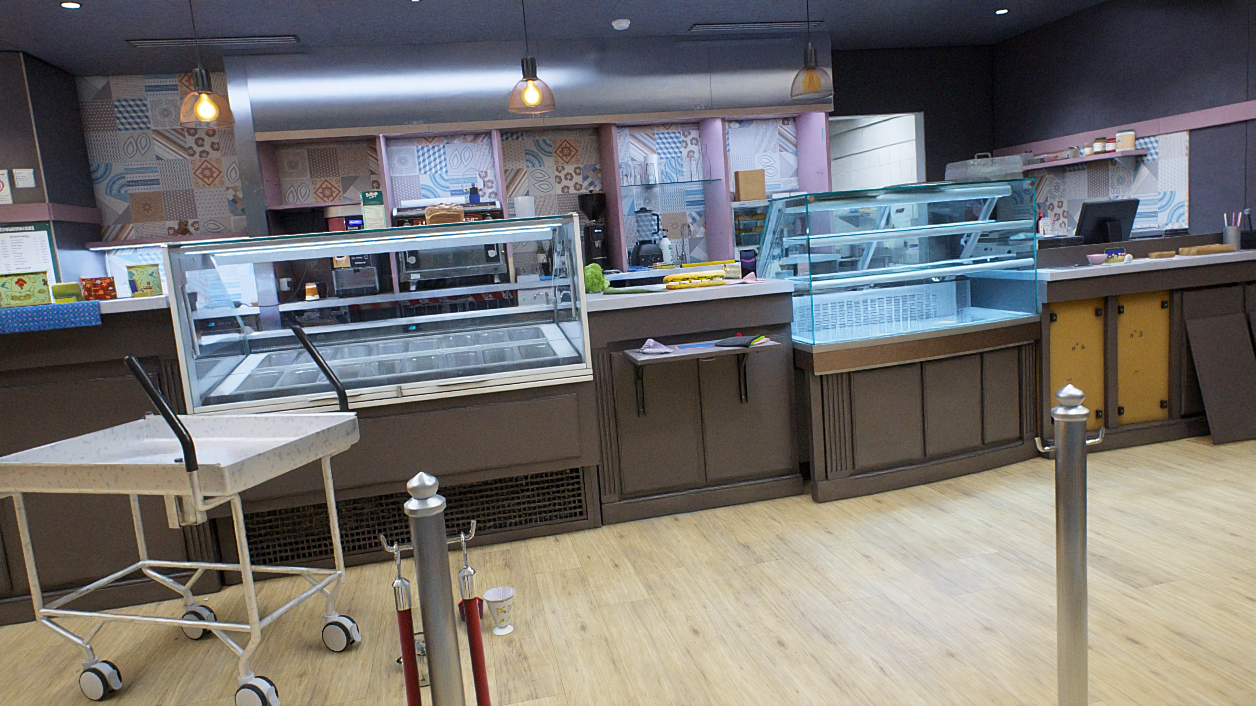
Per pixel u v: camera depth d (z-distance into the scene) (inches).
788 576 118.73
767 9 197.04
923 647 96.19
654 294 142.49
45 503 124.00
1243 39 180.72
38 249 185.58
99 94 208.48
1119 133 208.48
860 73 252.68
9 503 122.93
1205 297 167.36
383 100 201.79
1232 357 166.76
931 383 153.28
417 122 204.38
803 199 142.31
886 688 88.44
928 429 154.10
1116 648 92.57
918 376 152.83
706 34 216.89
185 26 172.50
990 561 118.17
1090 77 223.90
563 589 120.65
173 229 215.77
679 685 92.38
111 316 122.23
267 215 200.66
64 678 105.96
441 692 48.74
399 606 48.07
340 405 107.49
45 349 120.83
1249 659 88.26
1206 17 188.72
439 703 48.89
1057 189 239.98
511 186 233.39
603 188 238.33
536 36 204.48
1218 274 166.54
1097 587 107.53
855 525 136.42
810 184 244.06
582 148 236.50
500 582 125.07
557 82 210.30
